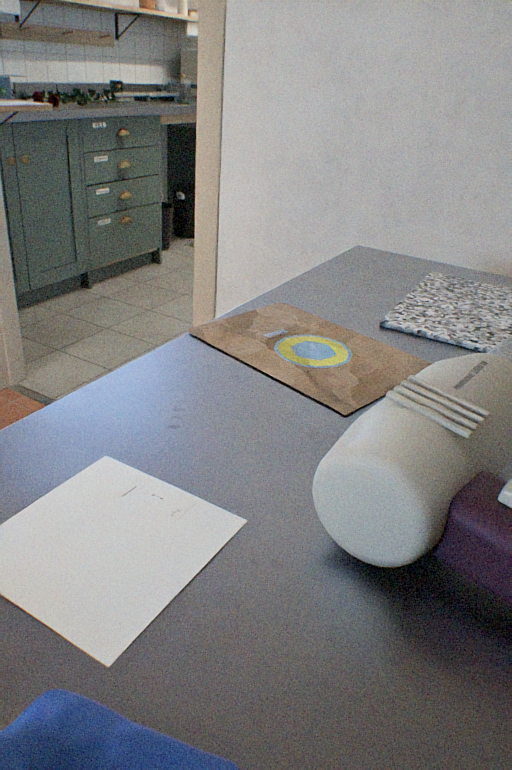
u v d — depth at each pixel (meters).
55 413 0.392
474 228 1.087
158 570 0.276
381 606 0.266
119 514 0.307
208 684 0.227
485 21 0.952
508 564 0.244
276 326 0.544
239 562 0.284
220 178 1.325
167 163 4.407
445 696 0.228
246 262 1.376
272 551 0.292
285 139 1.211
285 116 1.192
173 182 4.445
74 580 0.267
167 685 0.225
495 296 0.646
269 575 0.278
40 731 0.185
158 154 3.339
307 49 1.118
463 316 0.584
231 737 0.209
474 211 1.075
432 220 1.121
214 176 1.323
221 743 0.207
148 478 0.336
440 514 0.255
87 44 3.452
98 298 3.076
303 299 0.615
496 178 1.035
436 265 0.760
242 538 0.299
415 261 0.770
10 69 3.099
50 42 3.254
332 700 0.224
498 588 0.252
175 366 0.463
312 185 1.219
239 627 0.251
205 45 1.214
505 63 0.961
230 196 1.330
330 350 0.504
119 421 0.388
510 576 0.246
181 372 0.455
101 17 3.497
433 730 0.215
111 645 0.239
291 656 0.240
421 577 0.283
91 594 0.260
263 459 0.361
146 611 0.255
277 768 0.200
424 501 0.249
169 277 3.441
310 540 0.301
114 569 0.274
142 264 3.596
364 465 0.257
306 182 1.223
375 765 0.203
